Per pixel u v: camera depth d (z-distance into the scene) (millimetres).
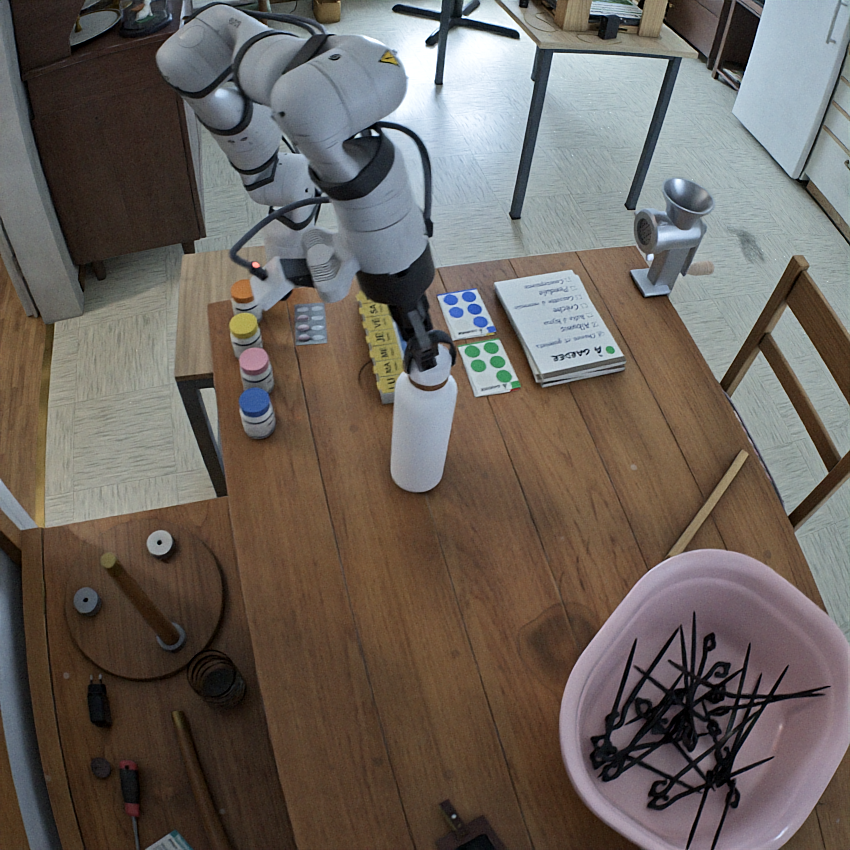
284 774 745
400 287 637
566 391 1084
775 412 2042
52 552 1172
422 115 2815
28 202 1674
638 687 817
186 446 1850
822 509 1851
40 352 2001
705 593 827
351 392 1058
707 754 726
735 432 1061
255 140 871
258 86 537
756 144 2981
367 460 994
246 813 952
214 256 1406
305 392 1053
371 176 531
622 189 2616
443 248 2339
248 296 1066
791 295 1205
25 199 1662
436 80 2963
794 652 787
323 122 473
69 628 1095
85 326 2068
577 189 2587
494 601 888
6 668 1031
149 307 2123
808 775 659
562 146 2754
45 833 892
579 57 3288
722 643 858
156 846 893
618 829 610
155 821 921
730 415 1080
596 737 772
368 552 916
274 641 839
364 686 815
